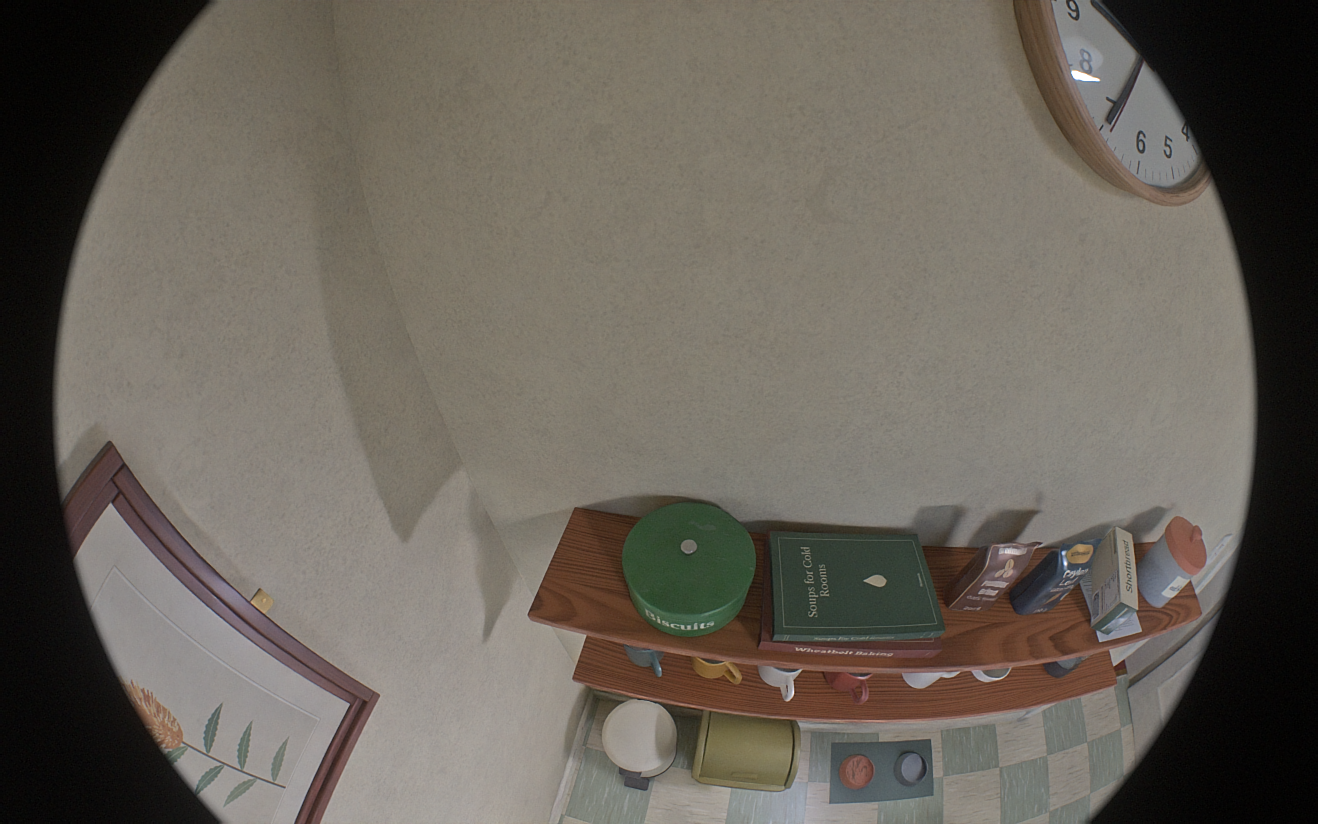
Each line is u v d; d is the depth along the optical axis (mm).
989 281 313
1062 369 336
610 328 441
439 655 590
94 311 119
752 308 392
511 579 841
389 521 494
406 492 528
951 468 451
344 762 327
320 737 315
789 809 1085
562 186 356
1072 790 712
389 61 292
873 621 420
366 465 453
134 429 170
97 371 130
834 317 378
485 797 680
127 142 102
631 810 1131
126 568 141
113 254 128
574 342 462
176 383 212
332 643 380
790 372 426
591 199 359
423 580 562
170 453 207
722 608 434
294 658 306
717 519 534
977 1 172
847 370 408
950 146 257
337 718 350
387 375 480
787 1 223
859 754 1210
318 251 349
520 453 606
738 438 496
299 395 351
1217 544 371
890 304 355
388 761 430
